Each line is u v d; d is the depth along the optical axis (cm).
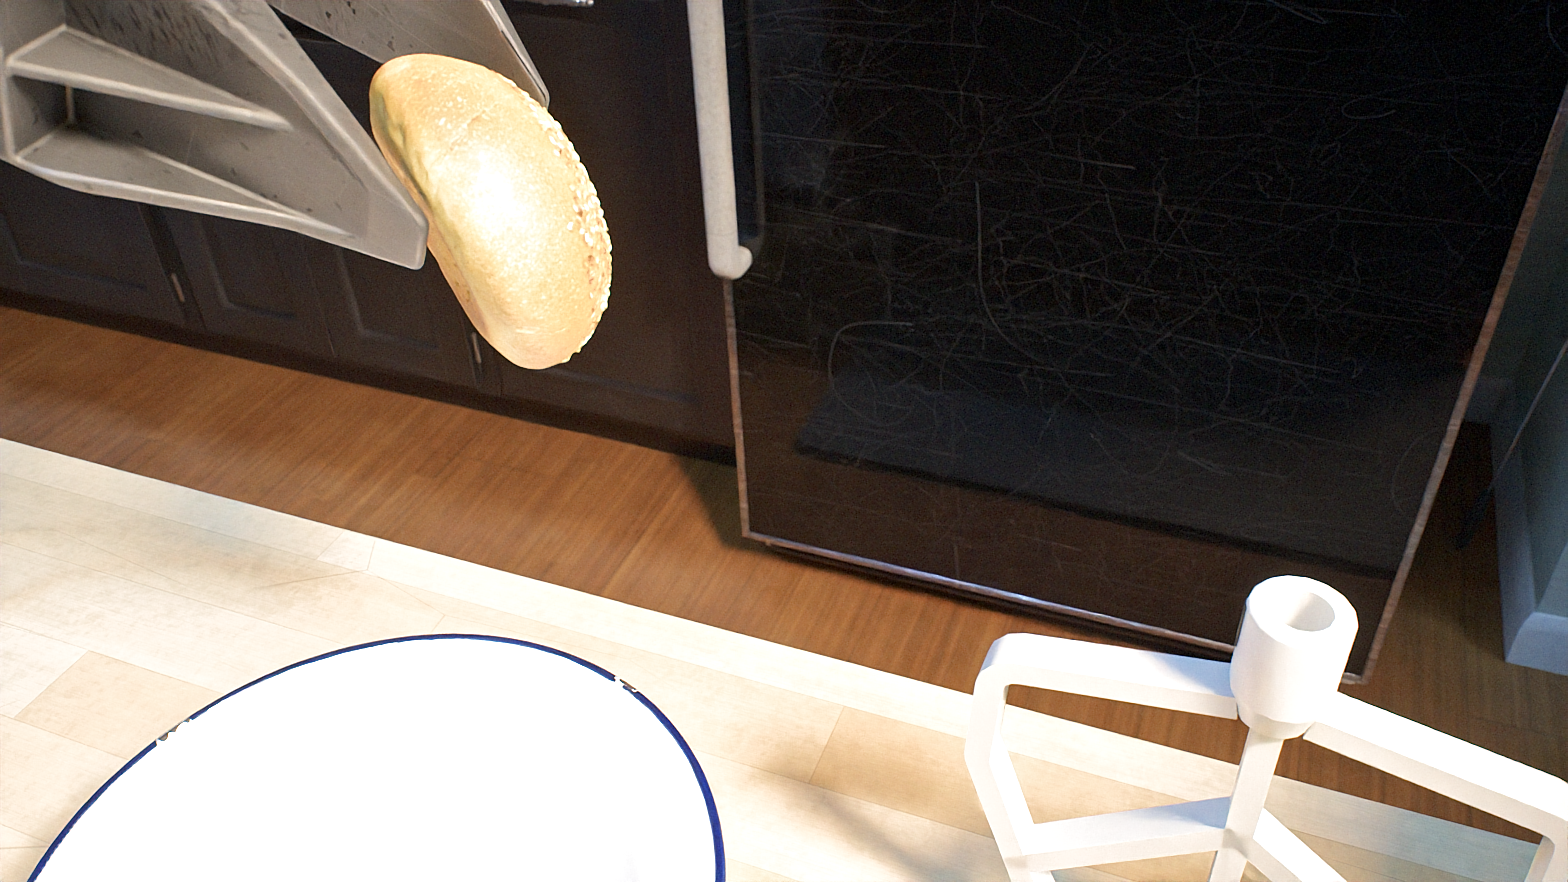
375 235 26.0
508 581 54.1
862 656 174.2
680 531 196.3
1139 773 44.9
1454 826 42.7
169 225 211.4
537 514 200.9
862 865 42.4
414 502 204.5
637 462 210.6
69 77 23.5
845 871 42.2
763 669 49.5
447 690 42.7
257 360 239.0
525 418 220.6
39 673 50.8
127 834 38.4
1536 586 167.0
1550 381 182.1
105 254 222.5
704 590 185.7
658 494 203.7
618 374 193.7
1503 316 200.2
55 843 37.1
